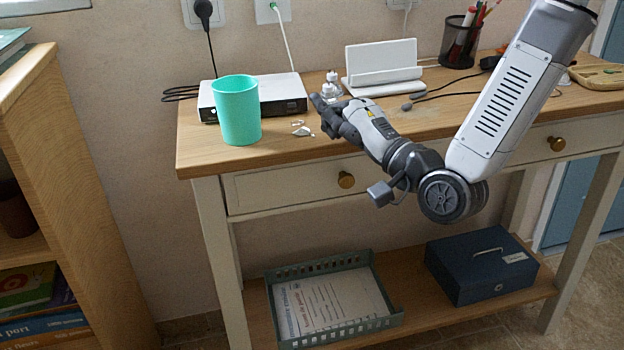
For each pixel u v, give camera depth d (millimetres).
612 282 1441
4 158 900
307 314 1142
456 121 741
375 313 1138
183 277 1230
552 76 458
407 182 559
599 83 822
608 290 1413
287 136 718
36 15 794
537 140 834
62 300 855
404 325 1110
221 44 911
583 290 1419
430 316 1130
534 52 458
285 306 1168
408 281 1234
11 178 923
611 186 976
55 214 711
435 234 1397
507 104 482
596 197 1007
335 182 767
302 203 782
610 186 975
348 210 1250
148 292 1228
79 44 842
